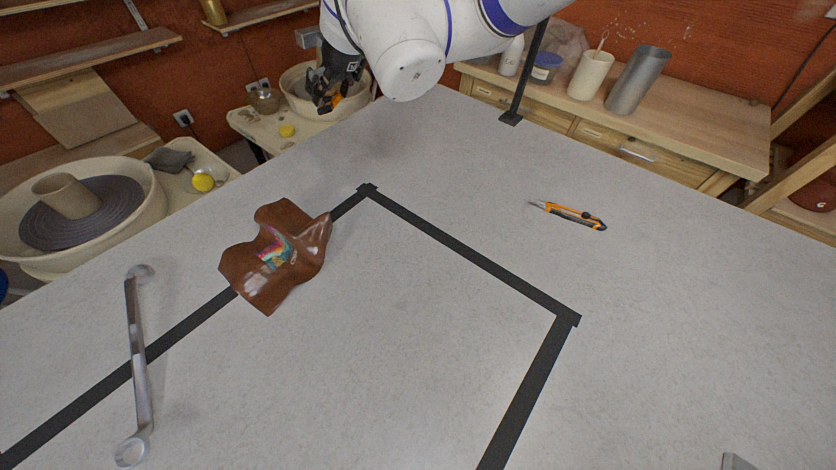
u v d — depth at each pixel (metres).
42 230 0.895
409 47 0.361
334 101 0.650
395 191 0.741
